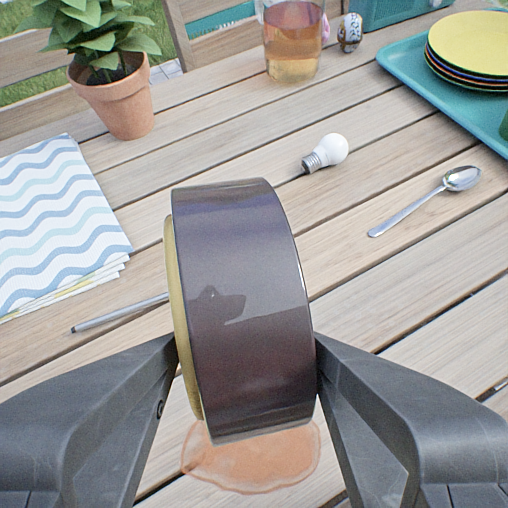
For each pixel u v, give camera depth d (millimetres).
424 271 445
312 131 596
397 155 553
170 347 126
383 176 533
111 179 568
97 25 425
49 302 454
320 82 674
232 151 584
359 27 668
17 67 671
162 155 590
